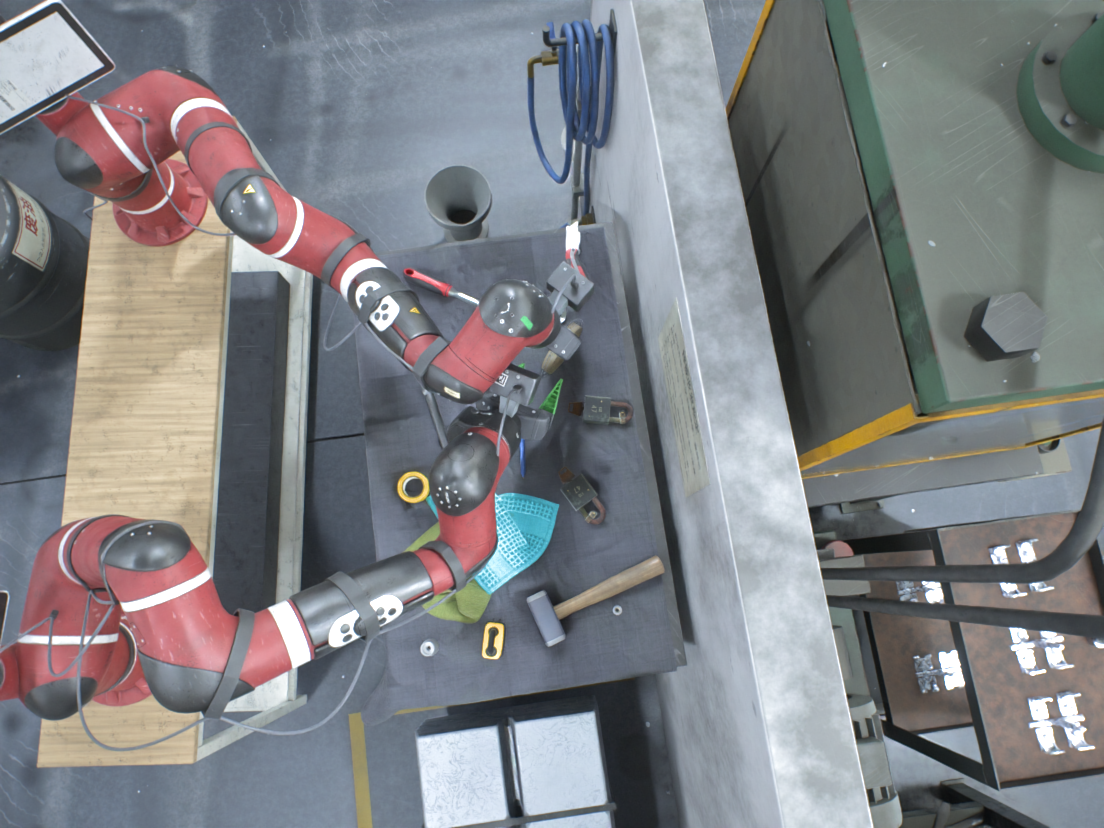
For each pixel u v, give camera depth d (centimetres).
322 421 232.5
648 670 139.3
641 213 139.7
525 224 245.1
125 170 136.1
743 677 109.6
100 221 168.7
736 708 117.1
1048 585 153.4
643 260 144.3
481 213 229.1
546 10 260.5
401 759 213.4
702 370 111.3
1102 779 212.1
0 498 228.1
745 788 118.5
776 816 101.7
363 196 247.1
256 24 259.7
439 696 138.4
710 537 118.8
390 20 259.9
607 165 173.8
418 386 150.0
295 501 212.9
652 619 141.2
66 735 147.6
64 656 114.4
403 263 155.1
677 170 117.6
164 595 89.8
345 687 217.3
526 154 249.9
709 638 130.7
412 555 109.6
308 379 223.5
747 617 104.5
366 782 212.2
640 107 127.3
